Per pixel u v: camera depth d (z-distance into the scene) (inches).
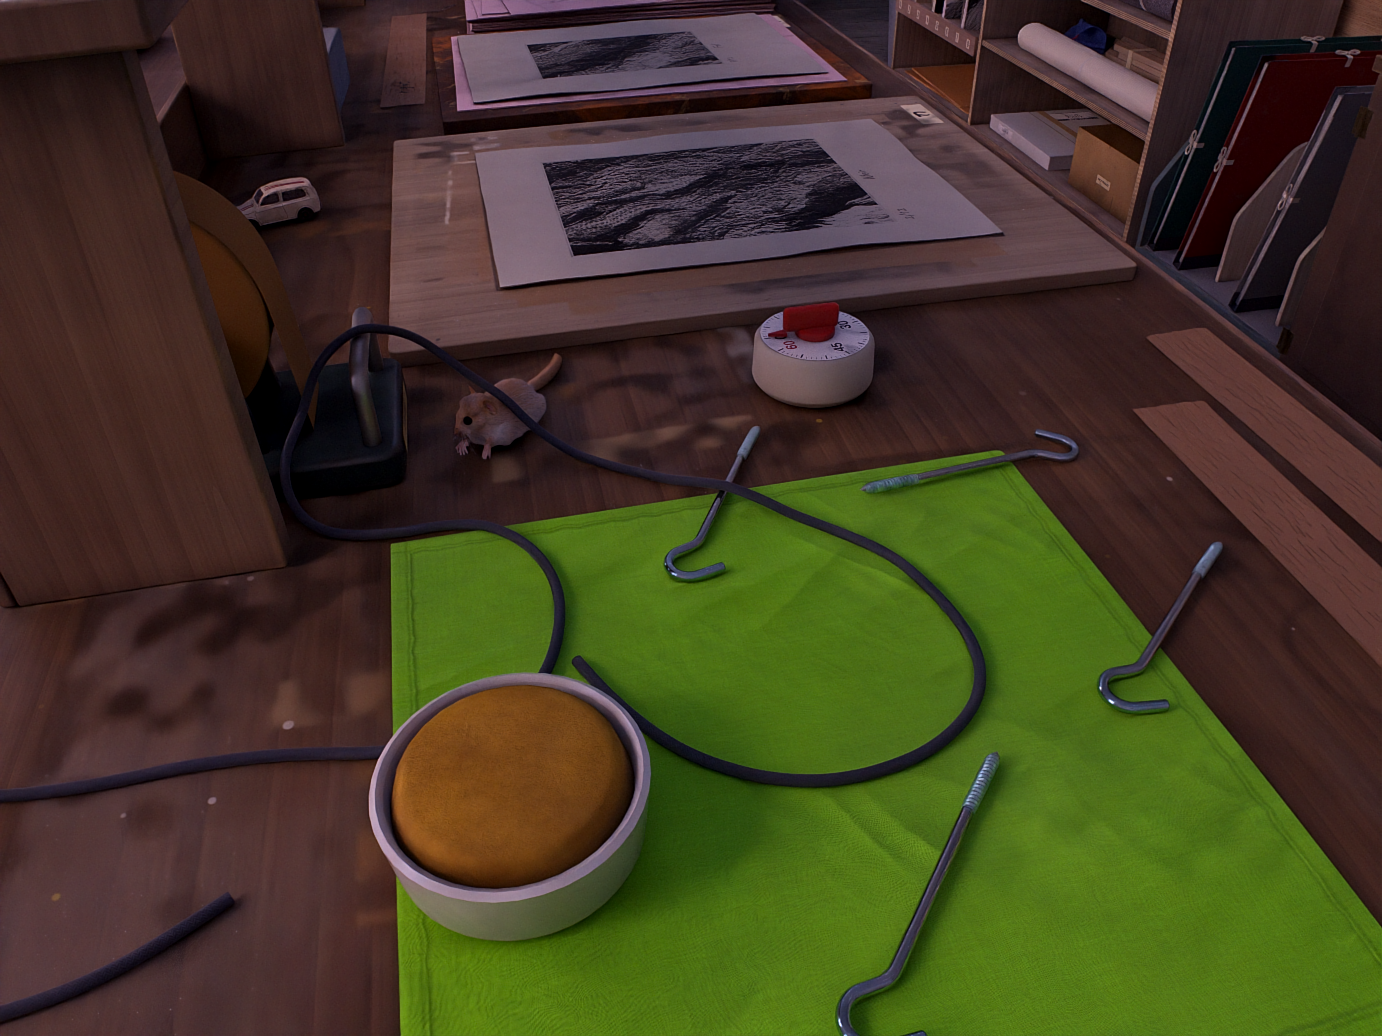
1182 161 97.38
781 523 20.92
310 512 21.51
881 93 43.49
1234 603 18.94
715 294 27.93
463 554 20.32
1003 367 25.66
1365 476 21.92
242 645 18.50
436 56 47.21
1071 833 15.13
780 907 14.30
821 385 23.62
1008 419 23.84
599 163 35.74
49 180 14.90
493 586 19.58
